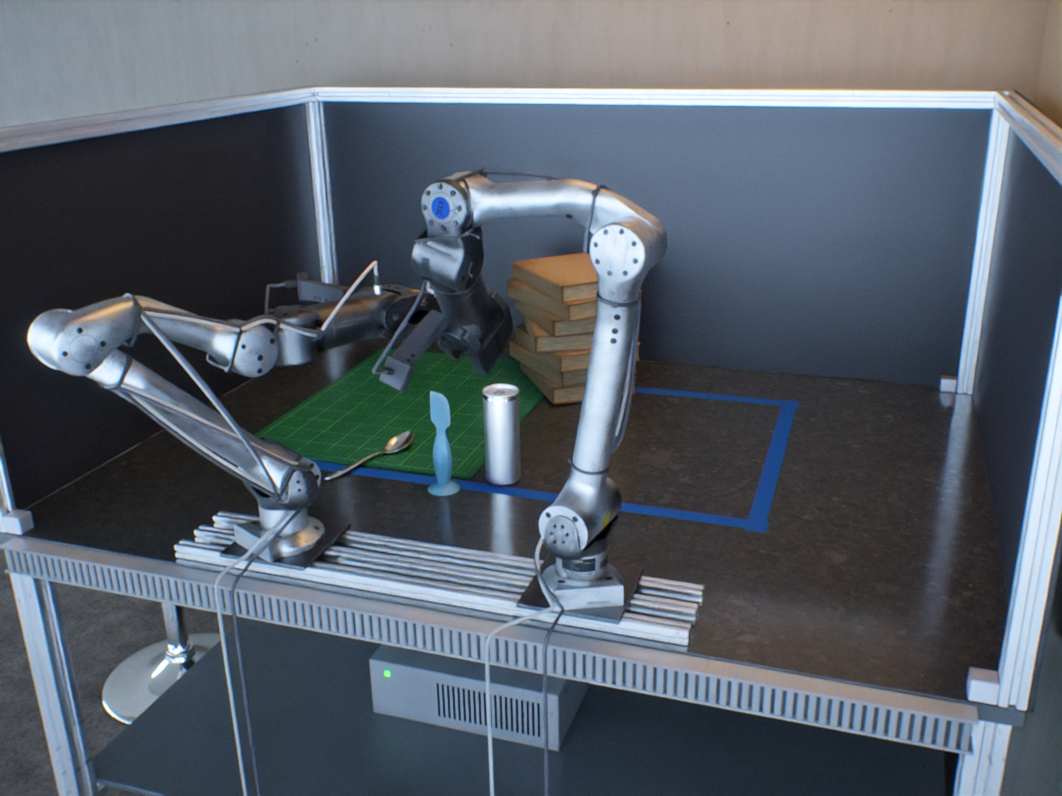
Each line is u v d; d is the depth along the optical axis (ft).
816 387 6.790
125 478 5.626
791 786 5.595
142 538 4.973
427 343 4.388
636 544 4.836
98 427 5.741
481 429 6.173
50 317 3.784
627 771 5.727
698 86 6.924
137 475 5.661
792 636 4.107
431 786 5.642
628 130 6.850
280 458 4.215
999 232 5.998
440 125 7.263
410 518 5.123
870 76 6.591
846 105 6.275
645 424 6.234
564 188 3.738
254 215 6.970
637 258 3.606
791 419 6.267
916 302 6.627
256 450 4.100
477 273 4.156
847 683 3.832
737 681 3.870
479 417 6.356
